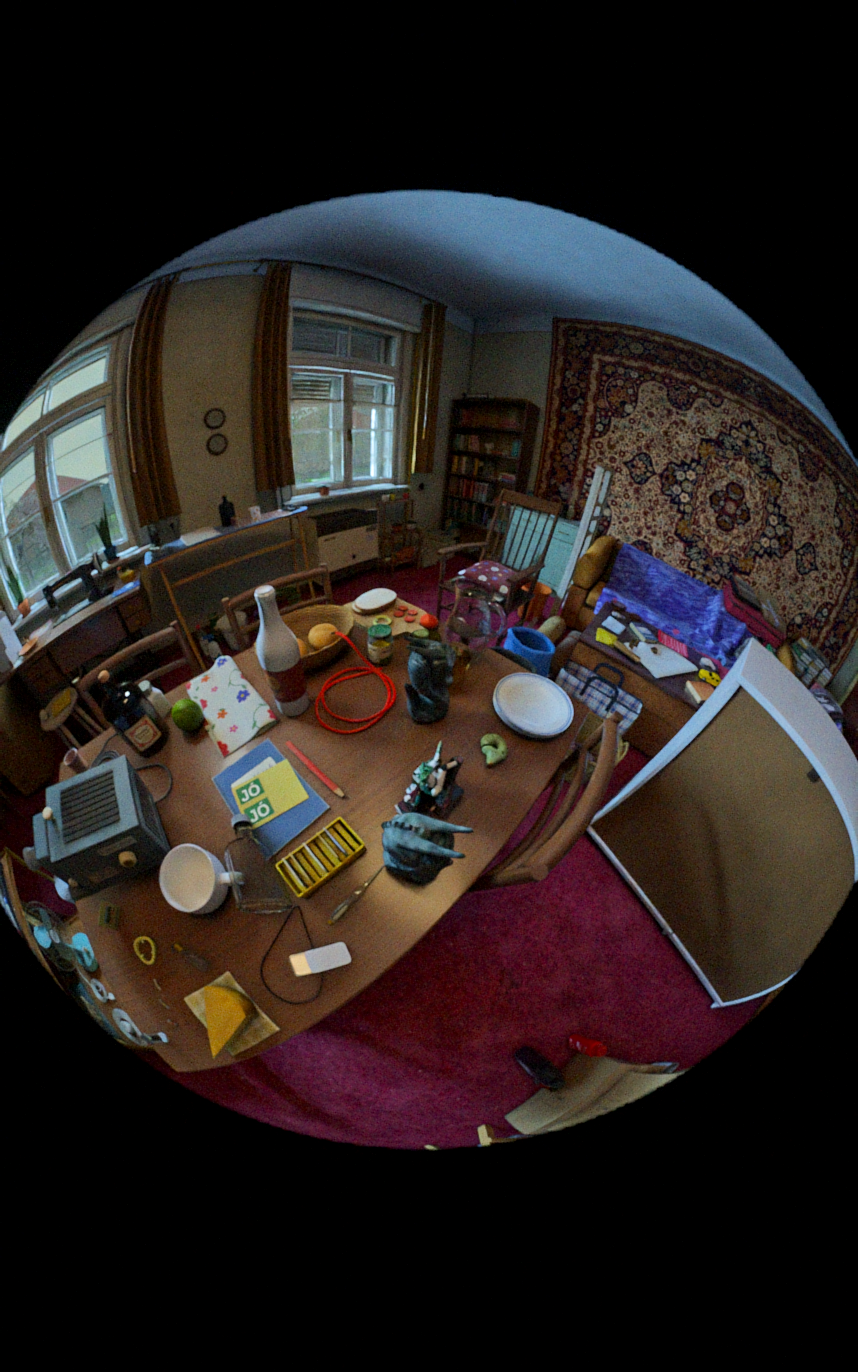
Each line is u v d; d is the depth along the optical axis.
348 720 0.591
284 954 0.263
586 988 0.572
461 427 2.560
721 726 0.520
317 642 0.729
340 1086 0.258
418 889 0.364
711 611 1.628
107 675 0.355
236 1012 0.150
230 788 0.446
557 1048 0.380
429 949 0.751
